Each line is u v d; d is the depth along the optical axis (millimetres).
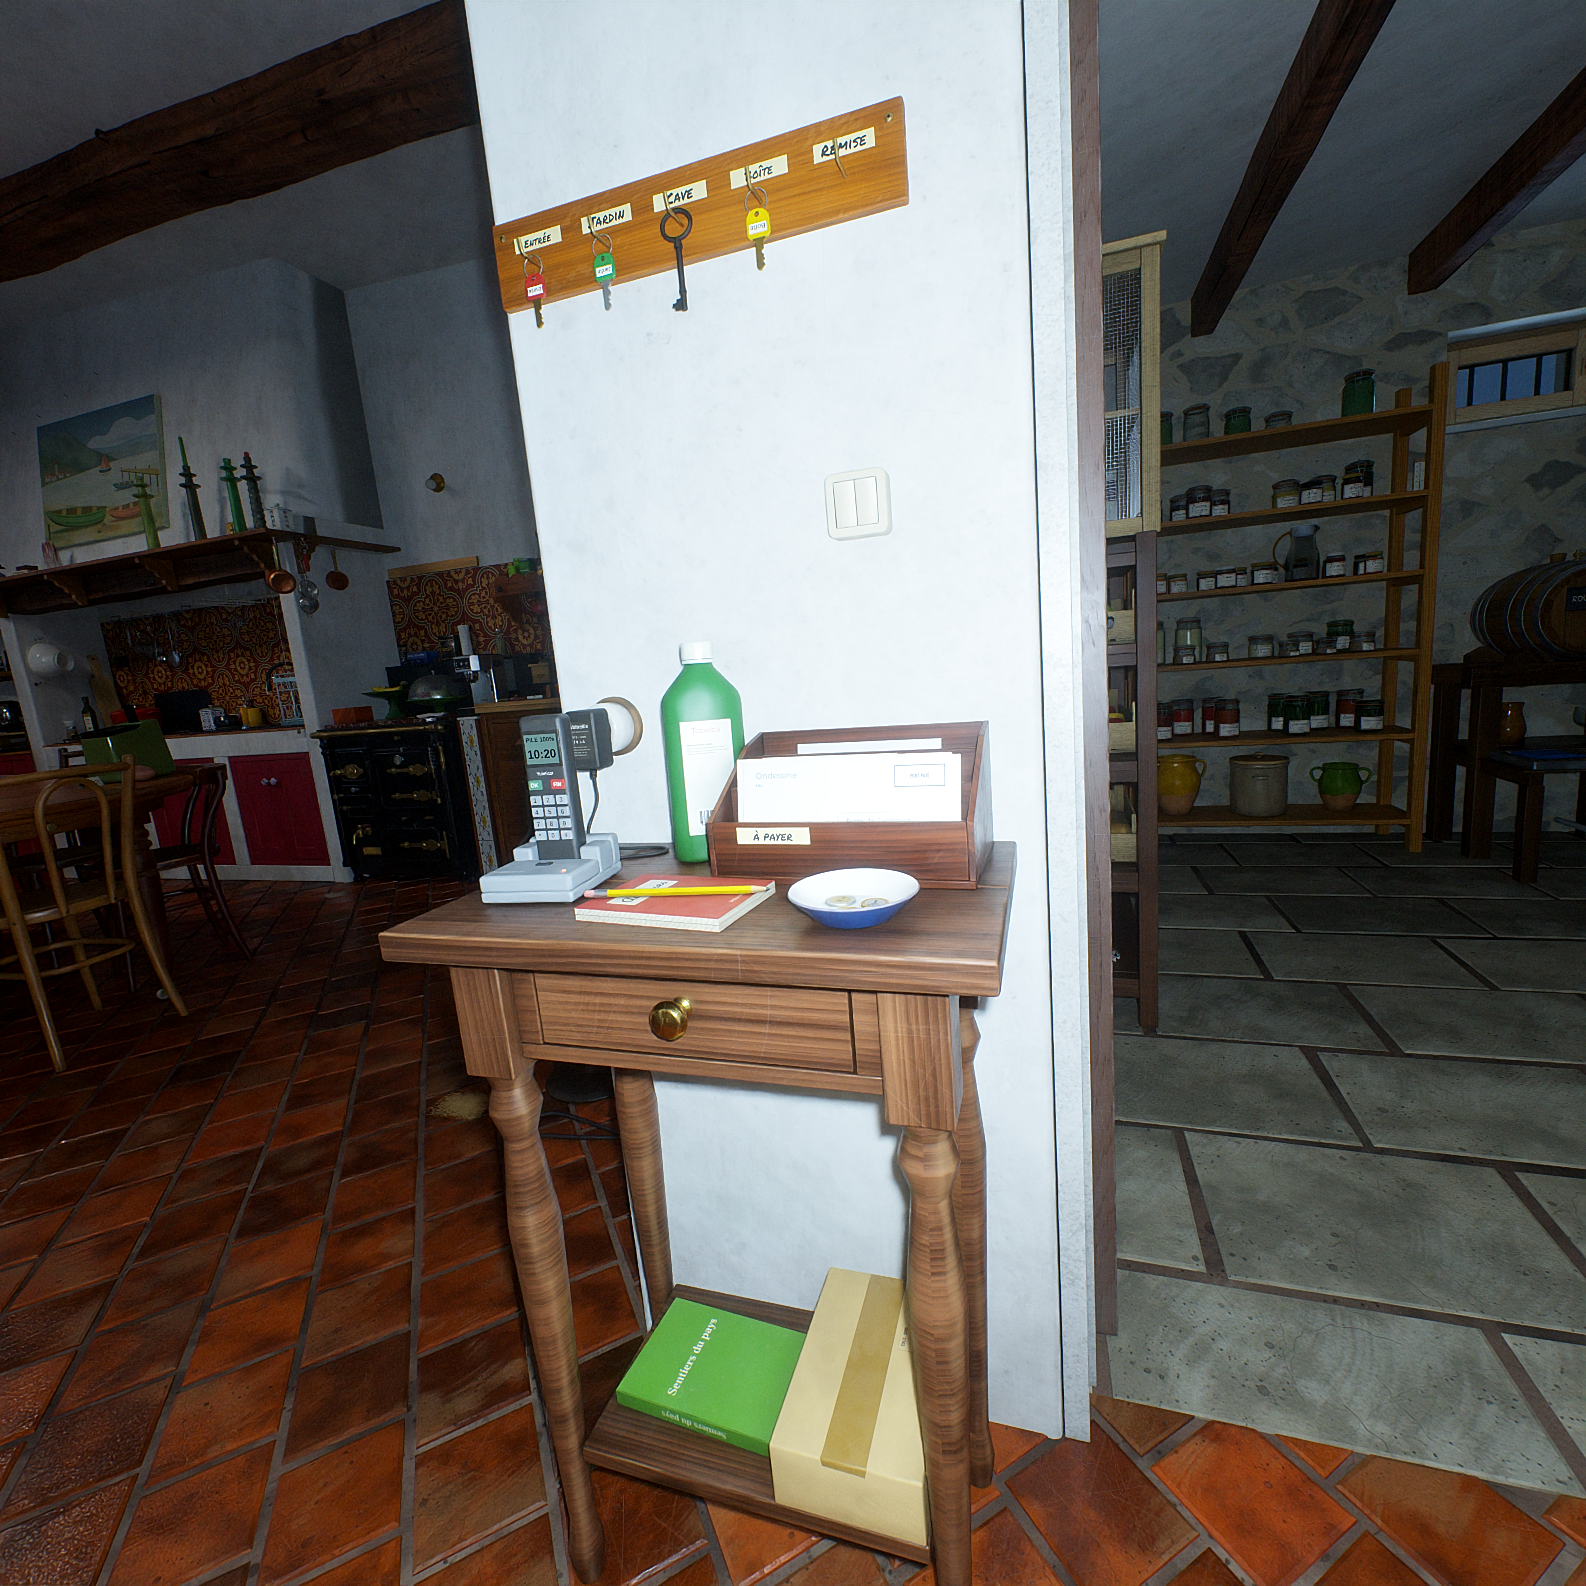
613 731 894
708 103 774
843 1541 848
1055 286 710
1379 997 1956
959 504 772
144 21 2384
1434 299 3025
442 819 3831
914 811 695
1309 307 3152
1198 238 2765
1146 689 1752
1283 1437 919
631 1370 862
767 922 616
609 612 918
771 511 833
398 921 3325
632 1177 955
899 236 743
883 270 753
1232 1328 1066
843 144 730
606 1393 1048
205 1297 1286
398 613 4422
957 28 696
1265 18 1785
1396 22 1831
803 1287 1018
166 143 2777
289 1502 939
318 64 2547
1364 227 2786
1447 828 3214
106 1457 1017
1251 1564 796
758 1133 994
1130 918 2290
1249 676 3472
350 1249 1365
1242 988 2065
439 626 4348
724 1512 886
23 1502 967
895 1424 726
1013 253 715
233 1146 1717
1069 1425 933
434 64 2402
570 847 772
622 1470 786
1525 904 2473
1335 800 3268
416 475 4218
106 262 3773
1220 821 3308
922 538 789
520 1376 1084
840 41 727
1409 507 3030
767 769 750
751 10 746
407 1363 1122
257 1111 1856
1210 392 3314
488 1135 1677
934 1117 577
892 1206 952
